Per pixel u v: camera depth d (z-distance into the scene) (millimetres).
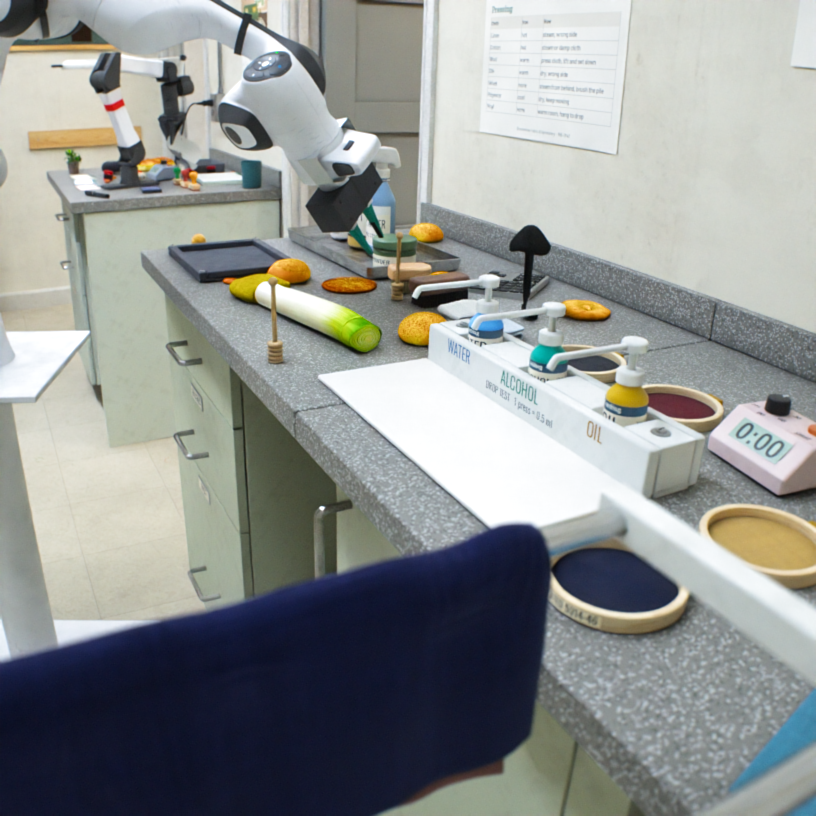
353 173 1081
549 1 1377
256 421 1321
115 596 2004
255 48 1138
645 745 453
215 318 1194
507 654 339
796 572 595
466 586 317
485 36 1565
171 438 2864
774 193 1048
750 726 466
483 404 905
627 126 1272
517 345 955
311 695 295
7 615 1546
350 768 319
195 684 272
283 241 1713
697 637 546
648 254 1283
